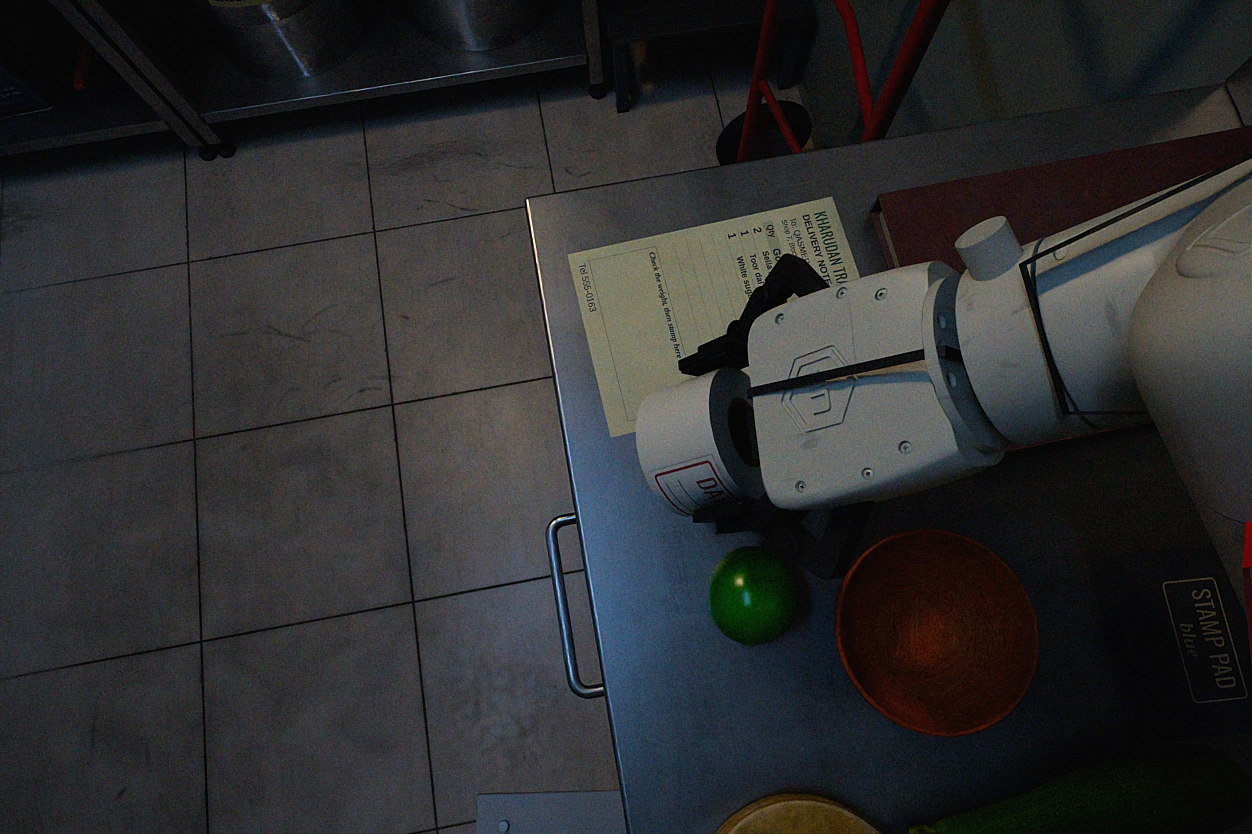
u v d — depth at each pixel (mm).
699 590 472
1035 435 263
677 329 517
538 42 1477
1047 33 797
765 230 536
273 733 1276
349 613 1326
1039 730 451
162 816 1243
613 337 515
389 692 1292
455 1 1353
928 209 515
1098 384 233
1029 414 253
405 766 1262
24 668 1303
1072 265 233
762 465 340
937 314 275
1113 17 702
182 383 1436
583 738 1273
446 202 1534
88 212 1529
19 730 1278
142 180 1548
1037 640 412
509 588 1337
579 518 484
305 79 1456
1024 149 553
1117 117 559
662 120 1582
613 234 535
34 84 1396
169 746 1271
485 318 1469
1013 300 245
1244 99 552
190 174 1551
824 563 335
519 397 1427
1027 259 231
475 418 1417
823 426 314
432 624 1321
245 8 1284
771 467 335
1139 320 168
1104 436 495
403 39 1480
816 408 318
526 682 1296
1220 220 165
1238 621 450
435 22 1415
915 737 450
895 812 439
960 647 450
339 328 1464
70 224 1523
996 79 903
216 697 1291
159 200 1536
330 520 1368
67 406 1424
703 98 1596
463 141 1570
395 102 1595
